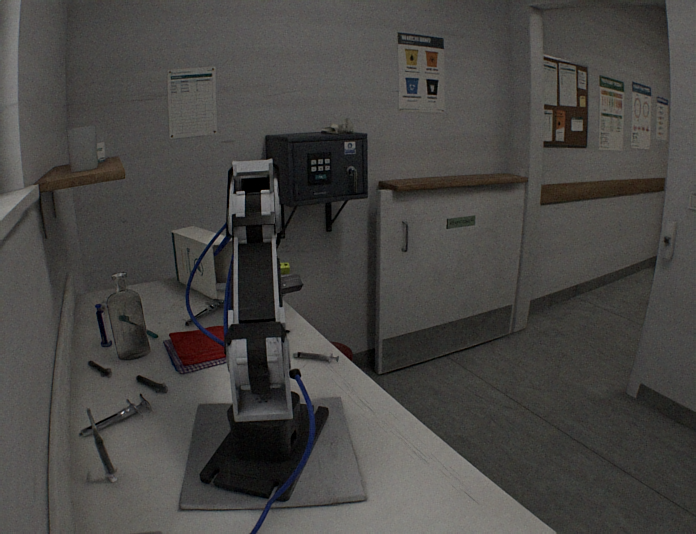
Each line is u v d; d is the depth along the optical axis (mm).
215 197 2019
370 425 727
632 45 3181
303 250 2295
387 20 2143
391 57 2215
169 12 1675
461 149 2576
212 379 855
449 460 638
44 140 975
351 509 554
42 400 582
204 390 819
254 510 549
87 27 1530
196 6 1719
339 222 2345
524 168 2688
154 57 1711
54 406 621
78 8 1481
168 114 1813
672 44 1615
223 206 2048
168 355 937
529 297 2978
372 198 2394
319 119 2141
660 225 4113
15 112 646
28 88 742
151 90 1750
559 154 3000
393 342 2525
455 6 2295
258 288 674
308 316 2412
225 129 1952
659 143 3736
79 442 646
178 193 1935
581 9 2773
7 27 586
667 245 1866
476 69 2476
